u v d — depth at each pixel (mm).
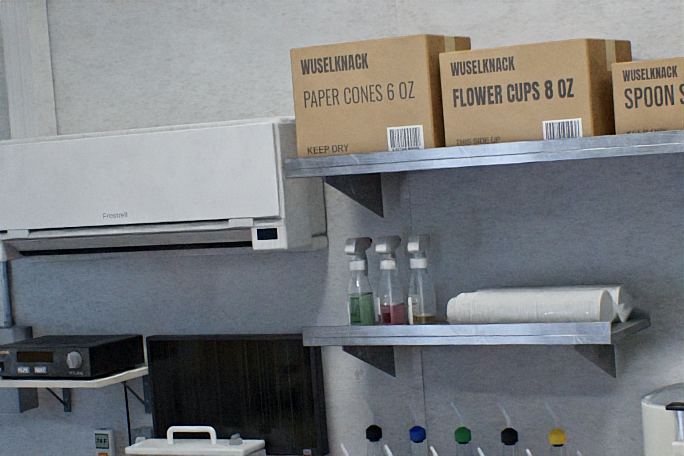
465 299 3053
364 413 3406
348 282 3399
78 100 3706
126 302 3686
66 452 3807
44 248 3624
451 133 2981
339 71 3085
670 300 3061
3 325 3870
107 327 3718
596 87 2861
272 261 3486
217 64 3514
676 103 2775
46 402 3825
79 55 3695
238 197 3281
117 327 3704
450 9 3234
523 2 3157
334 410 3441
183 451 3407
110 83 3658
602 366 3046
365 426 3407
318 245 3368
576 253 3146
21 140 3584
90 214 3468
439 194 3279
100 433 3716
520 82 2901
